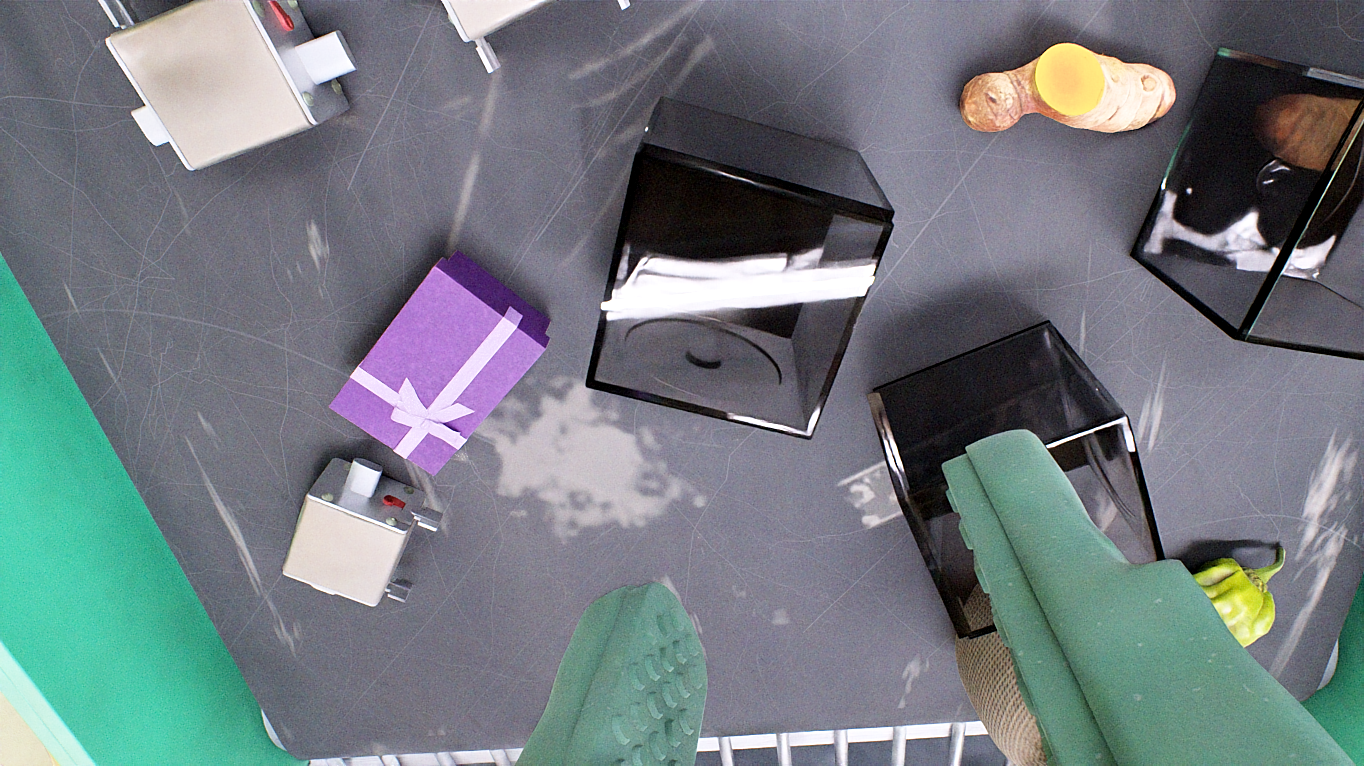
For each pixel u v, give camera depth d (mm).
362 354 344
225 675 450
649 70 286
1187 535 385
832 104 290
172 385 353
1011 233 313
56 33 283
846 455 366
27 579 338
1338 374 341
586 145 299
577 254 320
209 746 433
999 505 80
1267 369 340
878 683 439
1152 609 57
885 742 628
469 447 367
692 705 101
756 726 460
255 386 353
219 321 337
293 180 307
